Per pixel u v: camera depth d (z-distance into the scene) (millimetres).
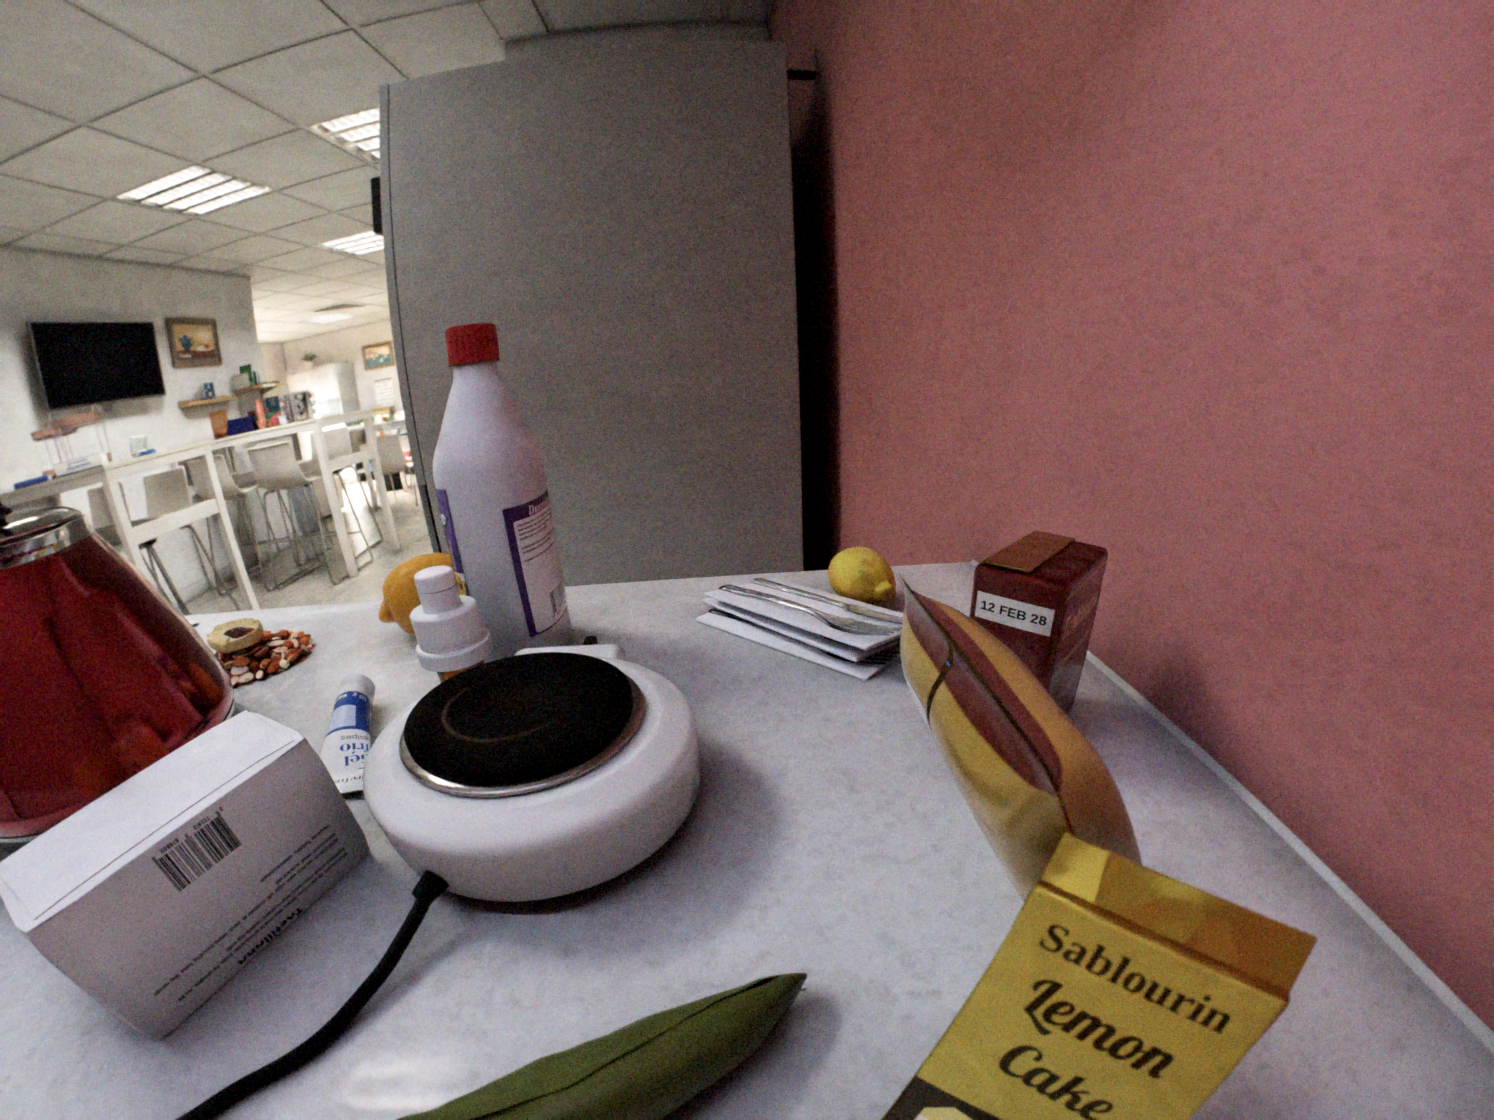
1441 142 100
